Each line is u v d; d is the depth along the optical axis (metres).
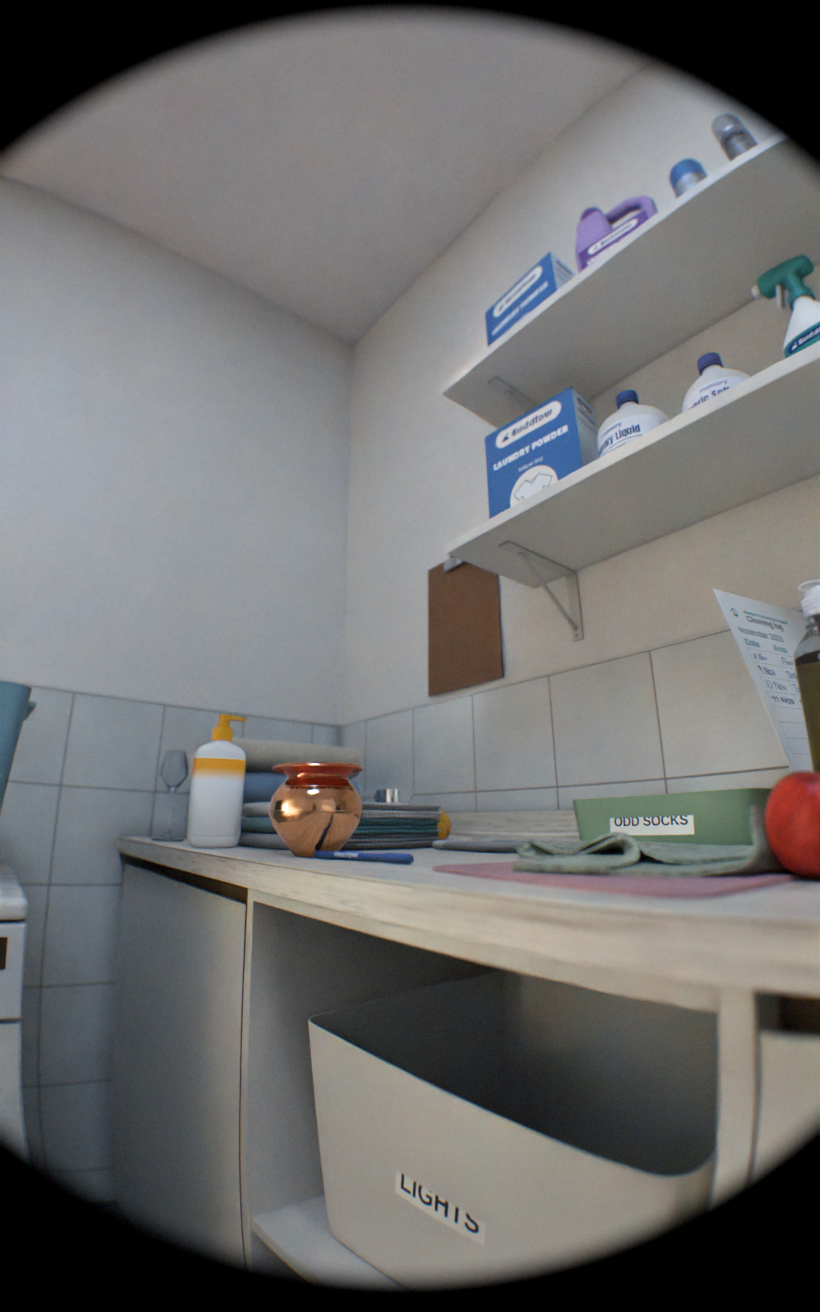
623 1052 0.631
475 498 1.283
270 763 1.108
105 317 1.399
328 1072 0.529
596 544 0.911
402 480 1.552
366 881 0.432
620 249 0.749
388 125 1.264
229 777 0.875
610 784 0.877
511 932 0.314
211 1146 0.611
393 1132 0.445
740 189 0.635
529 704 1.039
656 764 0.822
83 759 1.145
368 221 1.530
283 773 1.140
